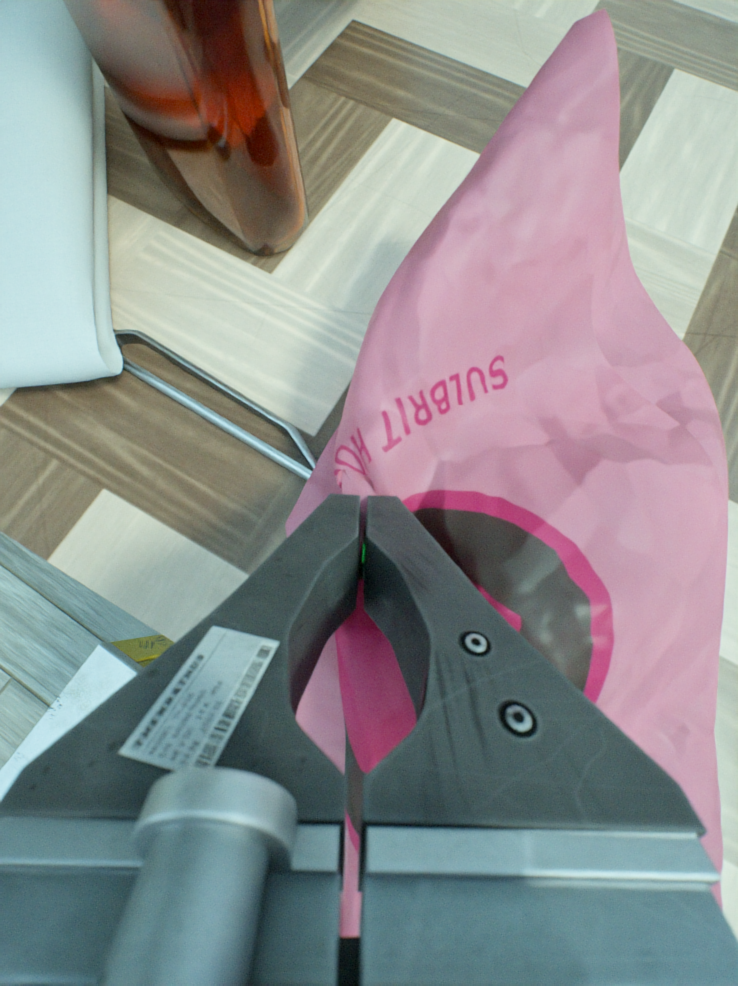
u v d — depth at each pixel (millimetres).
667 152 215
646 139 217
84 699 360
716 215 204
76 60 153
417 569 86
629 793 50
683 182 209
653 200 206
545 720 58
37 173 142
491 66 230
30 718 777
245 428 168
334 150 211
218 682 61
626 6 248
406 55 232
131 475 161
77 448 164
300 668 82
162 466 162
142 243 192
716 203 206
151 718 56
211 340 178
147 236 193
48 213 142
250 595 78
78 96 152
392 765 52
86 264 147
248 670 63
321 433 168
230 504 159
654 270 194
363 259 192
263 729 56
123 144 209
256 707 58
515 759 53
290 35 234
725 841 132
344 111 218
